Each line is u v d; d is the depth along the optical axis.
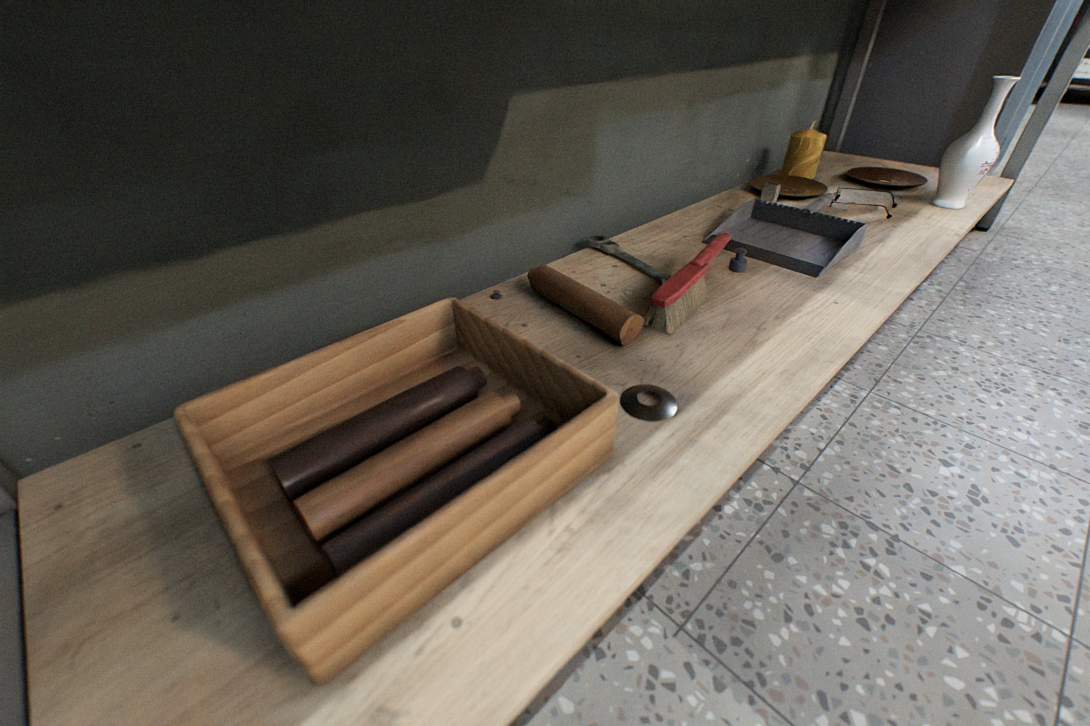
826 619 0.548
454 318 0.669
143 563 0.440
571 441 0.457
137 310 0.569
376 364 0.614
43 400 0.544
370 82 0.640
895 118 1.625
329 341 0.755
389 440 0.508
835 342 0.719
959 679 0.497
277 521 0.461
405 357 0.642
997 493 0.687
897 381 0.897
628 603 0.565
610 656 0.519
